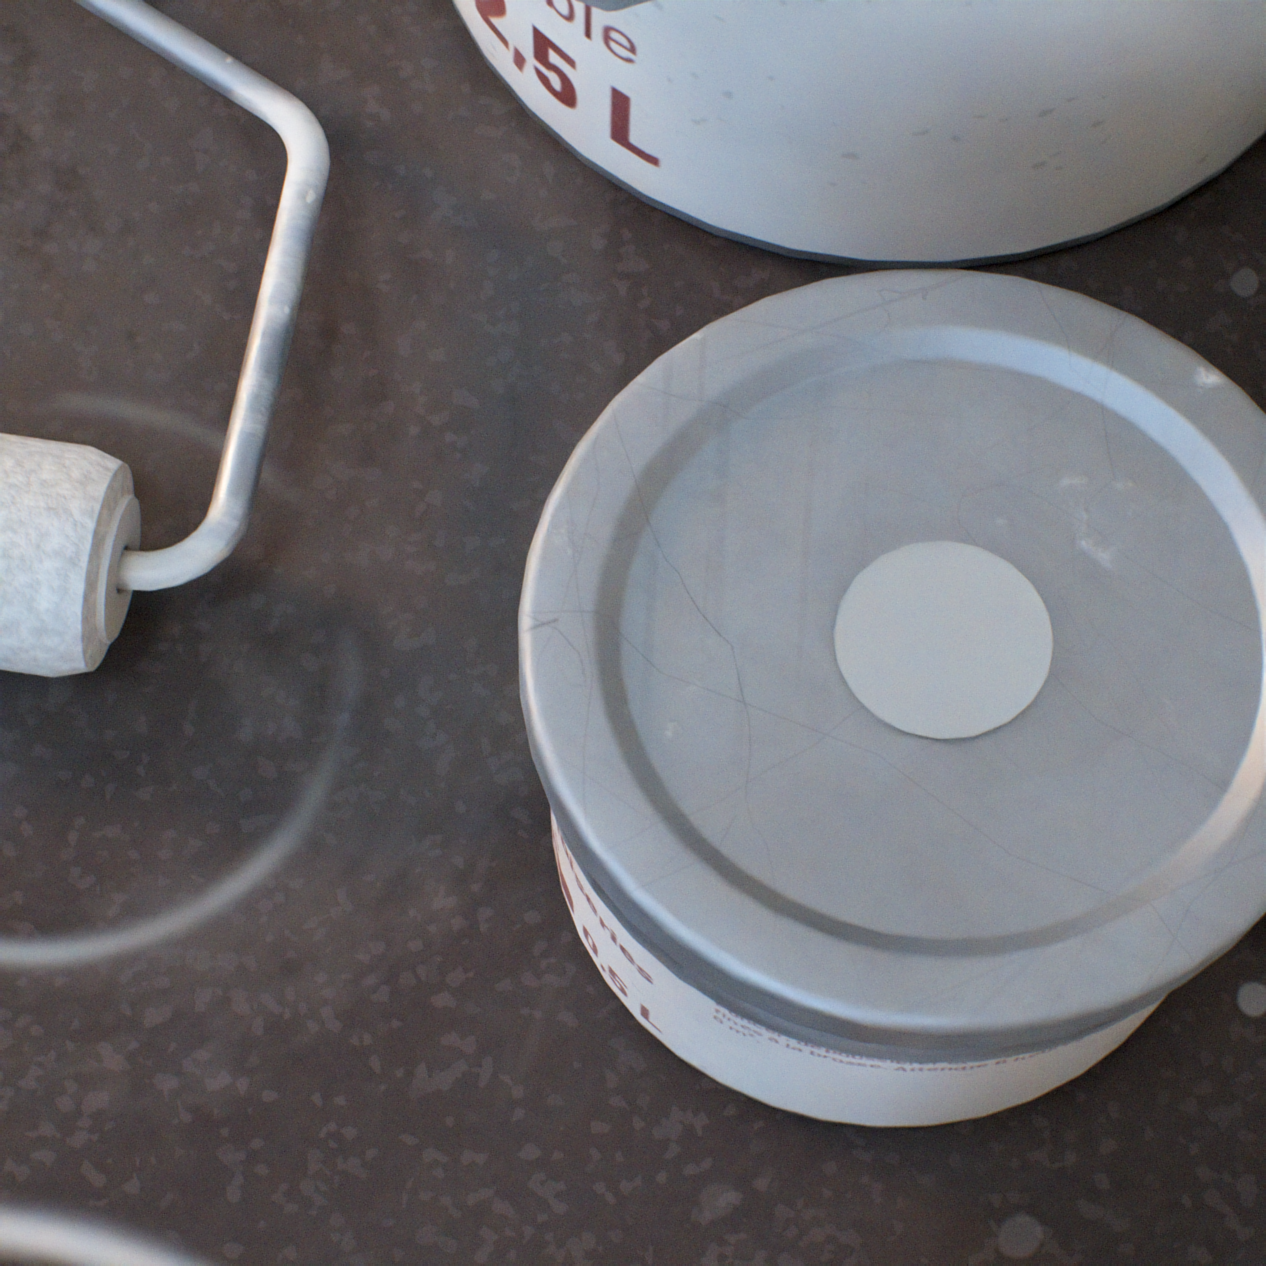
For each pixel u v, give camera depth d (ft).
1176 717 1.322
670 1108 1.536
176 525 1.628
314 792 1.583
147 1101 1.532
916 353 1.371
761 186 1.610
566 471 1.343
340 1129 1.529
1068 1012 1.272
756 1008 1.327
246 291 1.671
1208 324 1.675
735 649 1.328
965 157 1.554
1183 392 1.359
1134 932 1.282
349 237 1.682
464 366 1.659
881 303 1.370
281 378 1.596
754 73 1.507
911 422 1.363
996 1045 1.294
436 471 1.640
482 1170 1.524
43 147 1.696
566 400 1.654
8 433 1.642
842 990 1.272
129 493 1.568
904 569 1.339
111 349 1.659
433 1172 1.523
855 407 1.364
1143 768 1.315
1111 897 1.296
